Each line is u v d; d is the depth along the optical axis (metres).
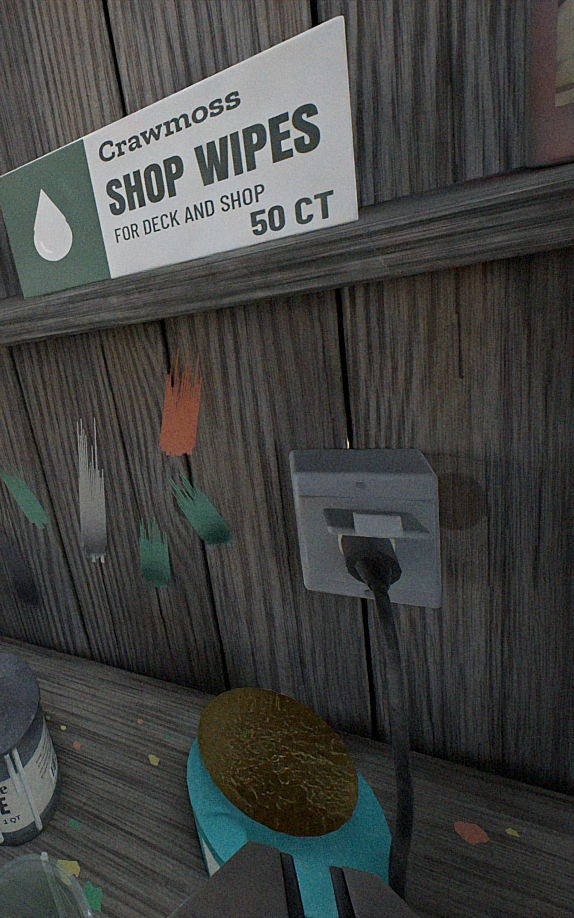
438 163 0.298
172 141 0.241
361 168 0.318
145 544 0.522
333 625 0.442
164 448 0.469
